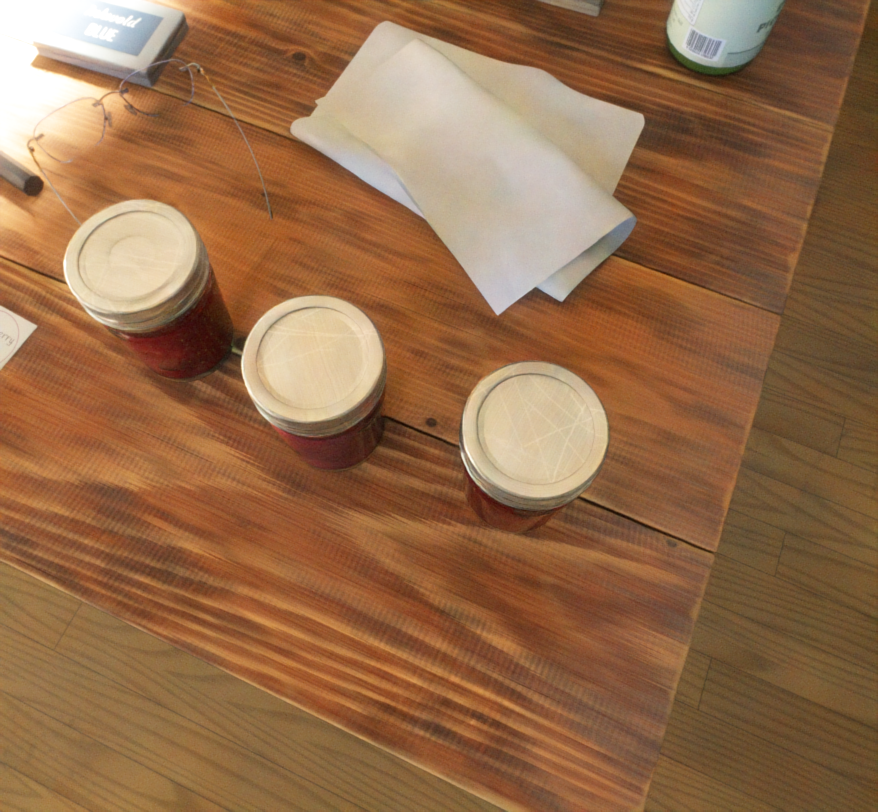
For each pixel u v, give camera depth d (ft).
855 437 4.129
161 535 1.412
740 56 1.787
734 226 1.690
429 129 1.720
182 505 1.435
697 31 1.754
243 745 3.521
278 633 1.343
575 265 1.601
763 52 1.898
